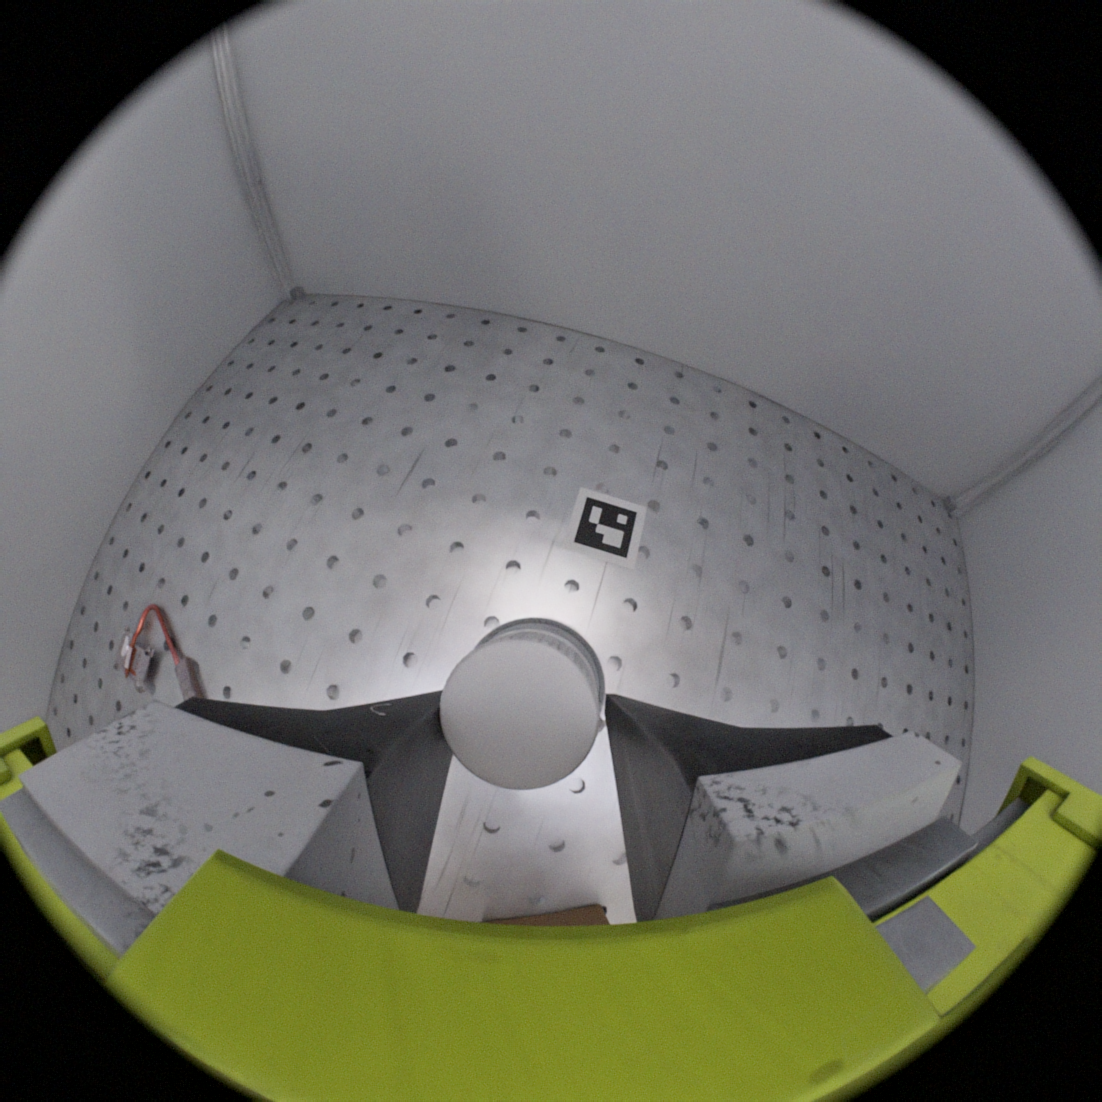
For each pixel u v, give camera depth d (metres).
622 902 0.230
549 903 0.227
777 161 0.196
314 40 0.106
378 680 0.286
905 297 0.244
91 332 0.185
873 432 0.413
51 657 0.210
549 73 0.174
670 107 0.184
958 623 0.350
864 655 0.325
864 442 0.434
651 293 0.382
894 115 0.092
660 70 0.151
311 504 0.340
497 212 0.333
